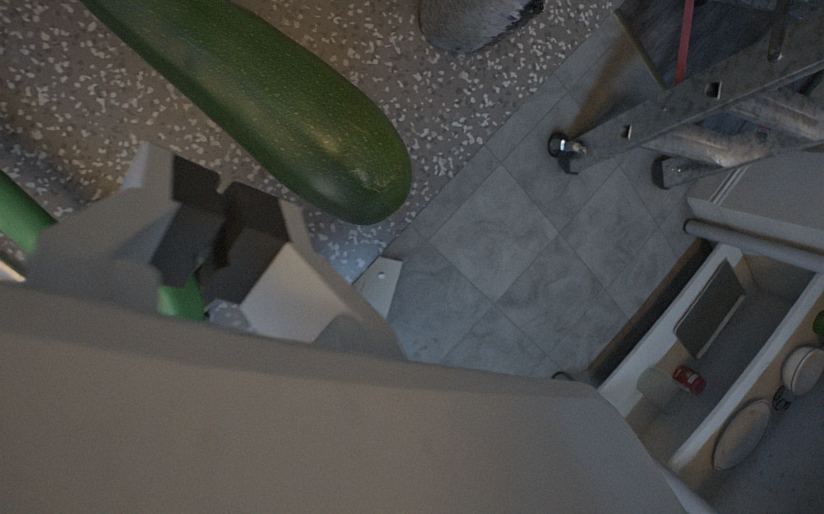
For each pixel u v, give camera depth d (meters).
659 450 1.398
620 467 0.081
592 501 0.062
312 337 0.075
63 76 0.161
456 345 1.331
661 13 1.242
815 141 0.863
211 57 0.142
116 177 0.179
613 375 1.366
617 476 0.076
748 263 1.435
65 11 0.154
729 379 1.375
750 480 1.117
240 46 0.144
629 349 1.571
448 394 0.057
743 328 1.455
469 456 0.050
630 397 1.417
